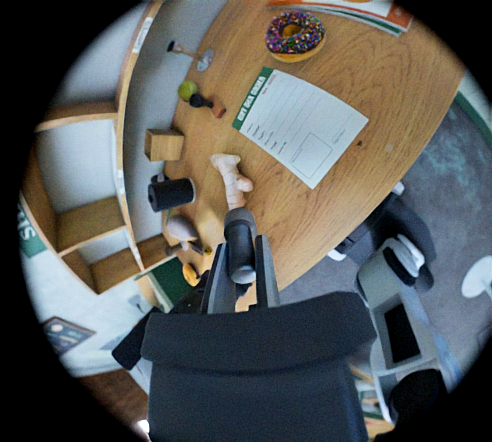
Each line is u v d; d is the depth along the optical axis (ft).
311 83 0.542
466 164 1.123
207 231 1.382
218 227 1.263
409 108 0.359
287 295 4.629
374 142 0.511
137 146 1.068
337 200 0.694
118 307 2.142
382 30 0.214
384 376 0.493
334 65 0.446
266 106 0.701
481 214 1.067
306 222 0.823
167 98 0.969
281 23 0.339
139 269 1.631
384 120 0.449
